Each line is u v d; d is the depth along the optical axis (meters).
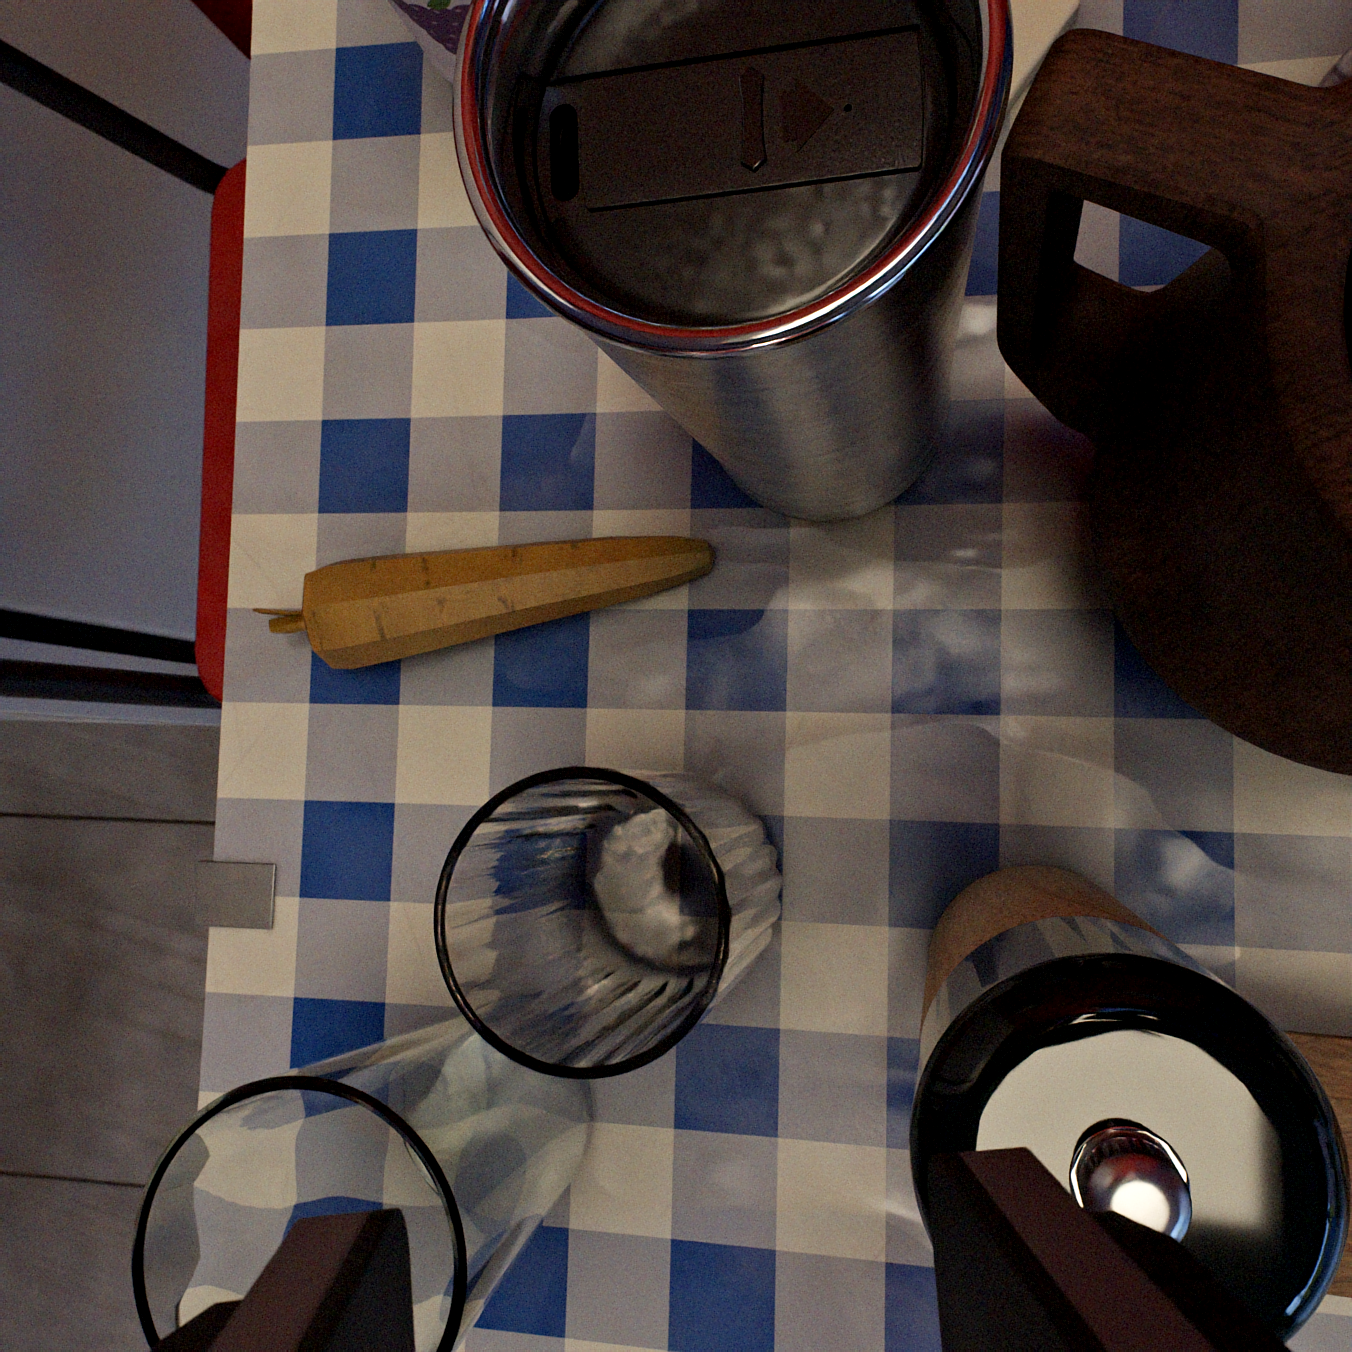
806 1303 0.347
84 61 0.847
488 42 0.202
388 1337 0.083
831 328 0.188
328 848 0.385
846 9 0.205
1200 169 0.182
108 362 0.872
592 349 0.380
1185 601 0.251
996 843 0.346
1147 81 0.186
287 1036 0.383
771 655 0.362
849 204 0.203
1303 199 0.178
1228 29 0.350
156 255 0.922
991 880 0.324
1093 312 0.269
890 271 0.184
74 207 0.838
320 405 0.396
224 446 0.728
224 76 1.004
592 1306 0.358
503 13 0.203
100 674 0.666
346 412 0.394
